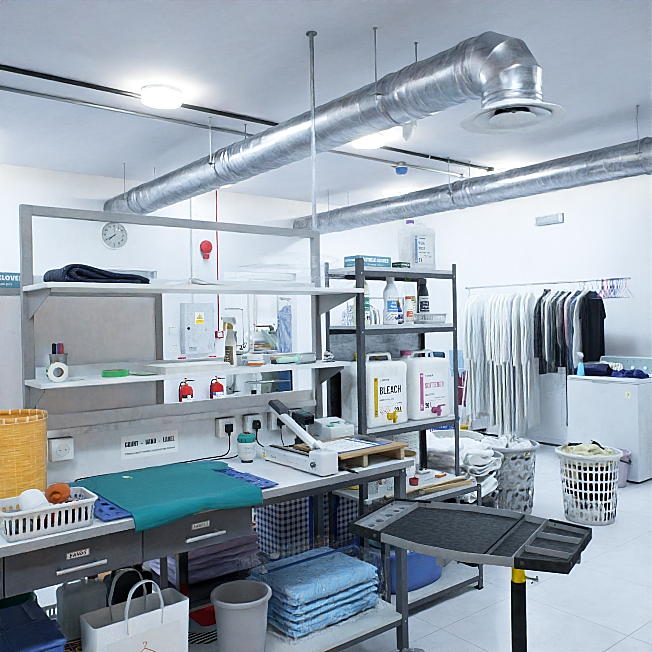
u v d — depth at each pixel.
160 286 2.465
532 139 5.492
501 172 5.666
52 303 2.634
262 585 2.589
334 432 3.067
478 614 3.266
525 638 2.233
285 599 2.692
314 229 3.371
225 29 3.319
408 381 3.528
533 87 2.755
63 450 2.541
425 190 6.361
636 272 6.661
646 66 3.913
